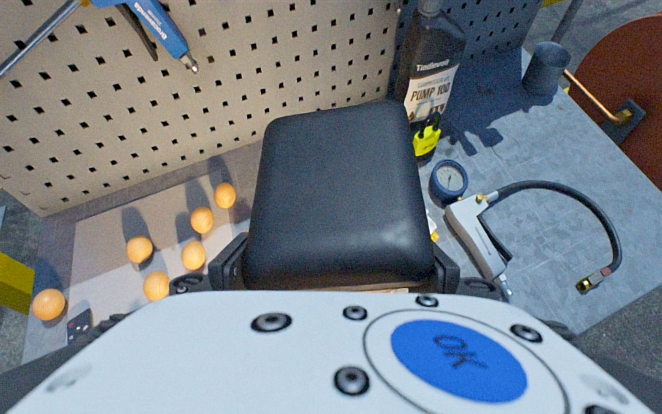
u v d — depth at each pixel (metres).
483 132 0.639
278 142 0.140
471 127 0.646
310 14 0.500
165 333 0.053
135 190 0.586
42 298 0.455
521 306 0.476
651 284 0.488
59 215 0.563
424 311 0.061
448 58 0.528
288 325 0.053
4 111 0.423
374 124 0.135
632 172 0.587
